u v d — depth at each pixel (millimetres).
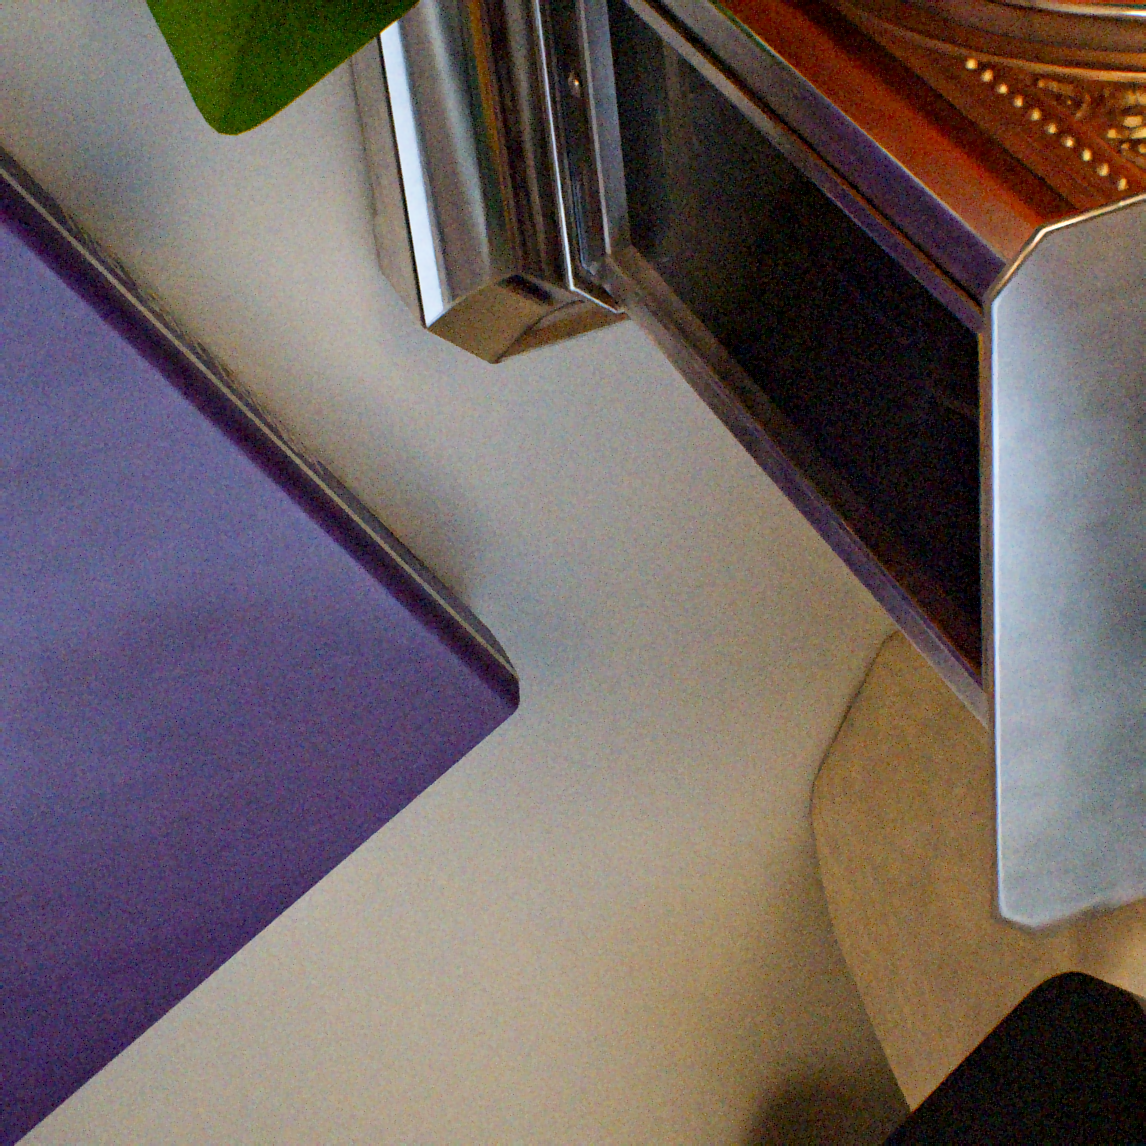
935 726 392
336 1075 417
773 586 398
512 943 416
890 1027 395
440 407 358
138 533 323
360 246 340
